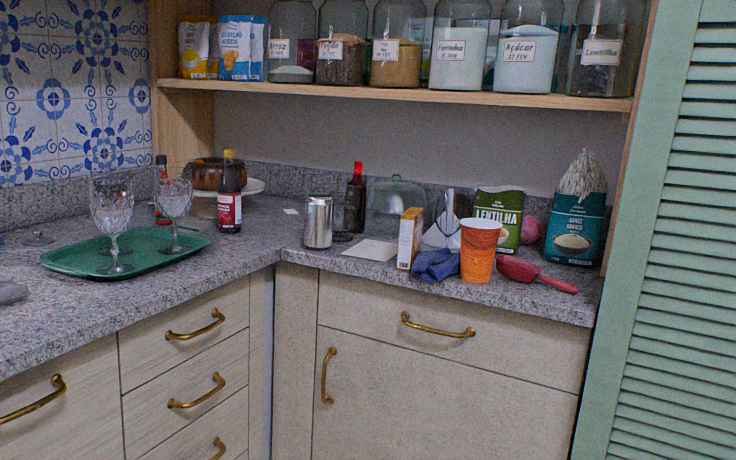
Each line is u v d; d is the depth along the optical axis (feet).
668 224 3.238
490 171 5.224
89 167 5.496
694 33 2.971
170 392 4.031
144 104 5.907
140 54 5.749
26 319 3.213
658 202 3.221
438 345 4.241
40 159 5.061
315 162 6.112
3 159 4.784
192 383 4.214
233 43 5.520
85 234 4.807
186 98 6.255
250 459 5.069
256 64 5.699
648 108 3.144
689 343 3.311
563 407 3.882
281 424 5.200
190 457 4.354
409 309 4.293
